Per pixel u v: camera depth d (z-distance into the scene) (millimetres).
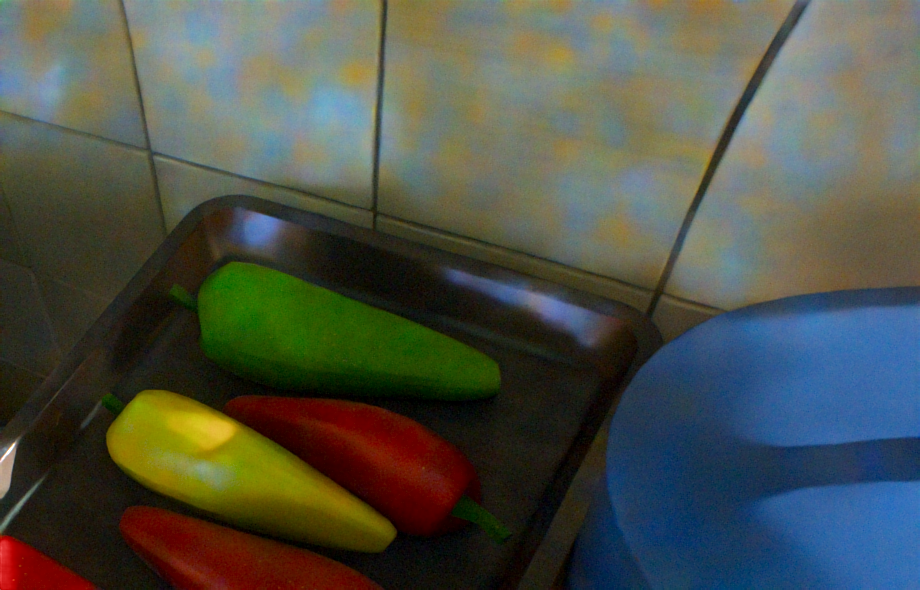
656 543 269
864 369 275
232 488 385
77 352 453
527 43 370
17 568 371
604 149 386
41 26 519
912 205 346
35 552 379
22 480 439
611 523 292
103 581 413
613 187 397
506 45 375
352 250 465
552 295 419
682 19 334
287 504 379
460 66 394
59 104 563
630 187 393
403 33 397
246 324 421
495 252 463
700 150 364
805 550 250
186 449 389
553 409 420
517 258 458
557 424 416
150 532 388
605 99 369
